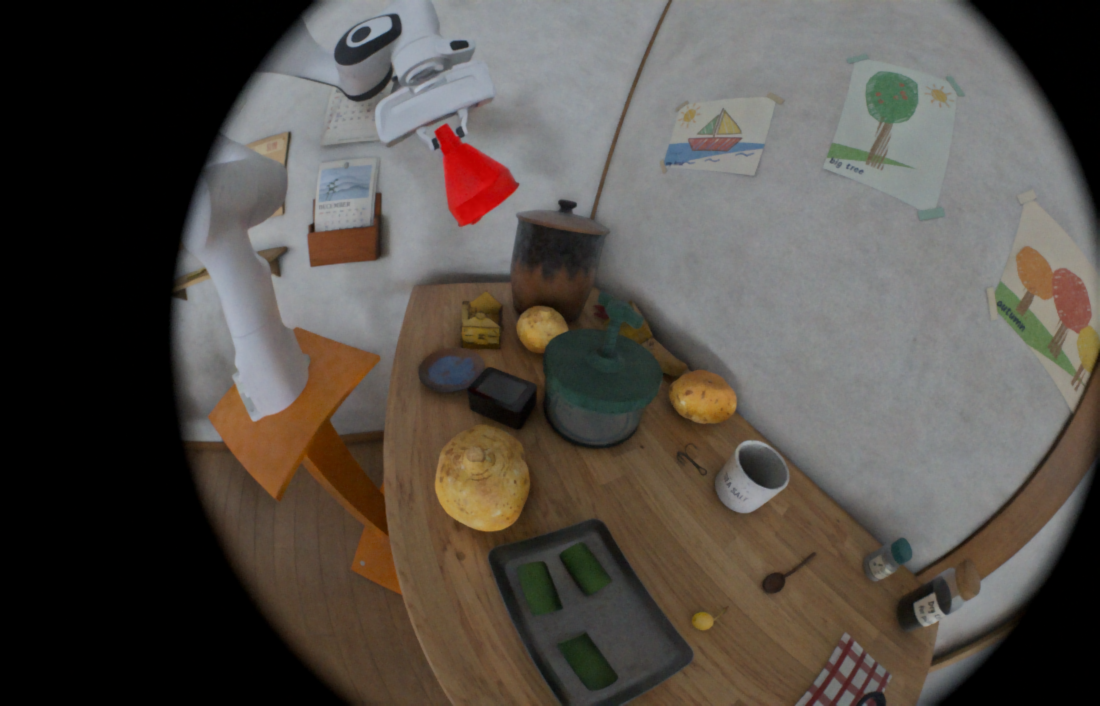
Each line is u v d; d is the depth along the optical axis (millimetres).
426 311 507
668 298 696
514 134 615
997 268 134
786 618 172
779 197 428
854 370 358
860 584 200
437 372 366
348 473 294
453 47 154
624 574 212
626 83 680
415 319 467
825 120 309
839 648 109
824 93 286
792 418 455
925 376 256
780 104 366
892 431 298
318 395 205
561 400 328
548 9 351
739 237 513
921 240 240
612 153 835
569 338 402
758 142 431
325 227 349
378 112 145
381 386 733
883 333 314
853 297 351
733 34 370
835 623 150
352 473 308
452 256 722
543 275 545
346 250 423
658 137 652
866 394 340
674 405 449
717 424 496
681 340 674
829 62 244
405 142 417
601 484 318
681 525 291
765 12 273
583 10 400
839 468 372
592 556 206
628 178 778
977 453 159
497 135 586
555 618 151
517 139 631
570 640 120
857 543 274
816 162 352
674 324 688
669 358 576
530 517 245
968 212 158
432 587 125
